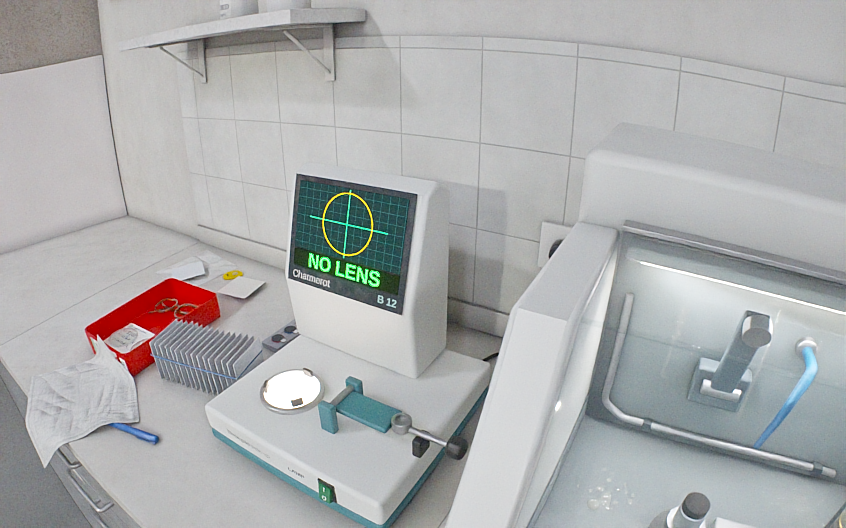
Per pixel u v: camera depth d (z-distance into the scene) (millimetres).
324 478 533
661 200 407
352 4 807
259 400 646
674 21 567
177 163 1259
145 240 1331
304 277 706
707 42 554
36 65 1163
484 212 835
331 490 529
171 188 1321
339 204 656
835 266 336
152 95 1213
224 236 1236
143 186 1408
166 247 1283
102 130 1376
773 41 504
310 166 700
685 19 557
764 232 365
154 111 1234
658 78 606
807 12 468
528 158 756
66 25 1178
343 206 653
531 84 706
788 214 347
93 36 1247
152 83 1194
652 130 529
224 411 623
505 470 302
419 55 778
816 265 343
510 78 718
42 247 1303
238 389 665
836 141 500
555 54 668
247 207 1153
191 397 748
